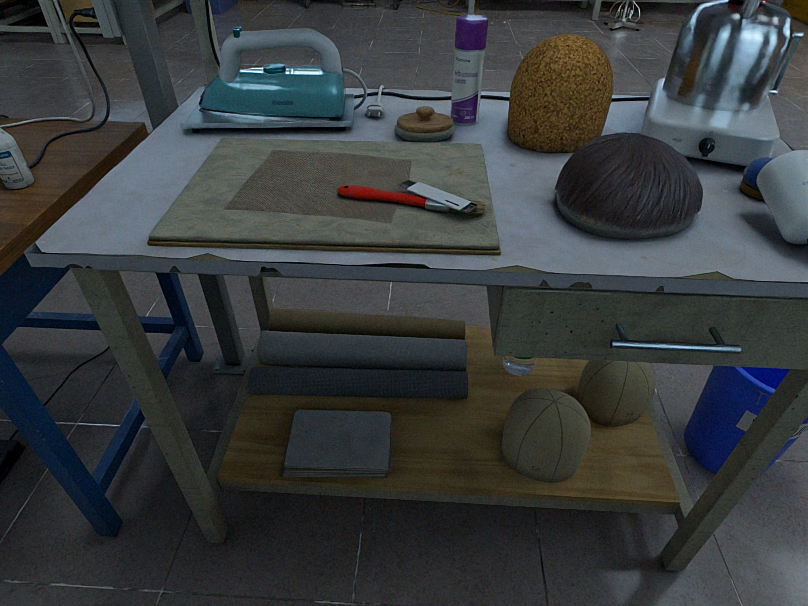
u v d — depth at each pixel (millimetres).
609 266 660
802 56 4375
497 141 949
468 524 1281
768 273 651
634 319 726
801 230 662
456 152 880
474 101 978
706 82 880
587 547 1240
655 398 1585
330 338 1390
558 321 736
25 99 3487
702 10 868
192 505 1126
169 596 1152
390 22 5186
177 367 1668
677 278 644
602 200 683
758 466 921
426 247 677
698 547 1118
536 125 886
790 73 4022
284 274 672
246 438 1256
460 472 1190
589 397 1269
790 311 702
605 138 709
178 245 686
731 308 704
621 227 694
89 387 1603
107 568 1197
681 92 917
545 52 846
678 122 858
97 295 749
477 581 1180
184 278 2020
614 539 1255
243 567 1200
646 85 3786
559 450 1089
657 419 1328
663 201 674
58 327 1624
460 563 1210
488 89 3698
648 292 700
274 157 861
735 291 649
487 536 1259
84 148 1126
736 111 892
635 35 4863
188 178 832
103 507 1192
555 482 1172
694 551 1131
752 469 928
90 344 1745
